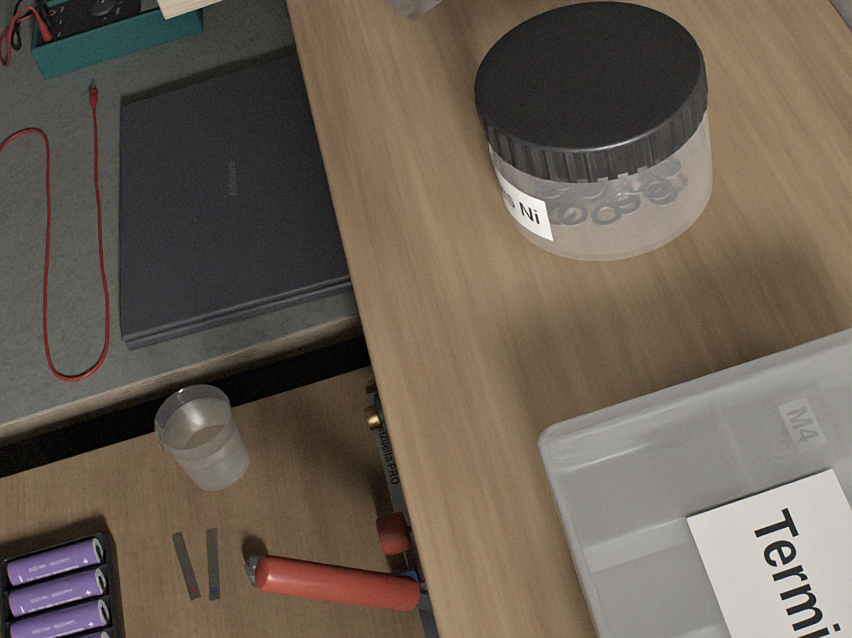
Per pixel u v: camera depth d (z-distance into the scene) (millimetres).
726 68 495
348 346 1286
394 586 800
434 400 426
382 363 440
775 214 446
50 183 1374
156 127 1356
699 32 511
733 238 443
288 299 1182
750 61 495
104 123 1418
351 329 1184
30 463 2212
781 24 505
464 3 551
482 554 388
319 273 1180
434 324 446
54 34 1481
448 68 527
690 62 425
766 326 418
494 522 394
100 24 1471
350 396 1051
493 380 427
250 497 1009
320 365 1296
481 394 424
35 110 1462
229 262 1212
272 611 942
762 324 418
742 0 519
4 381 1209
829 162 455
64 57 1476
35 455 2221
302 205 1238
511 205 452
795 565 338
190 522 1005
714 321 423
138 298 1207
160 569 983
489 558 386
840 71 483
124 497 1032
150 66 1465
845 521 343
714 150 470
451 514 398
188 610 956
